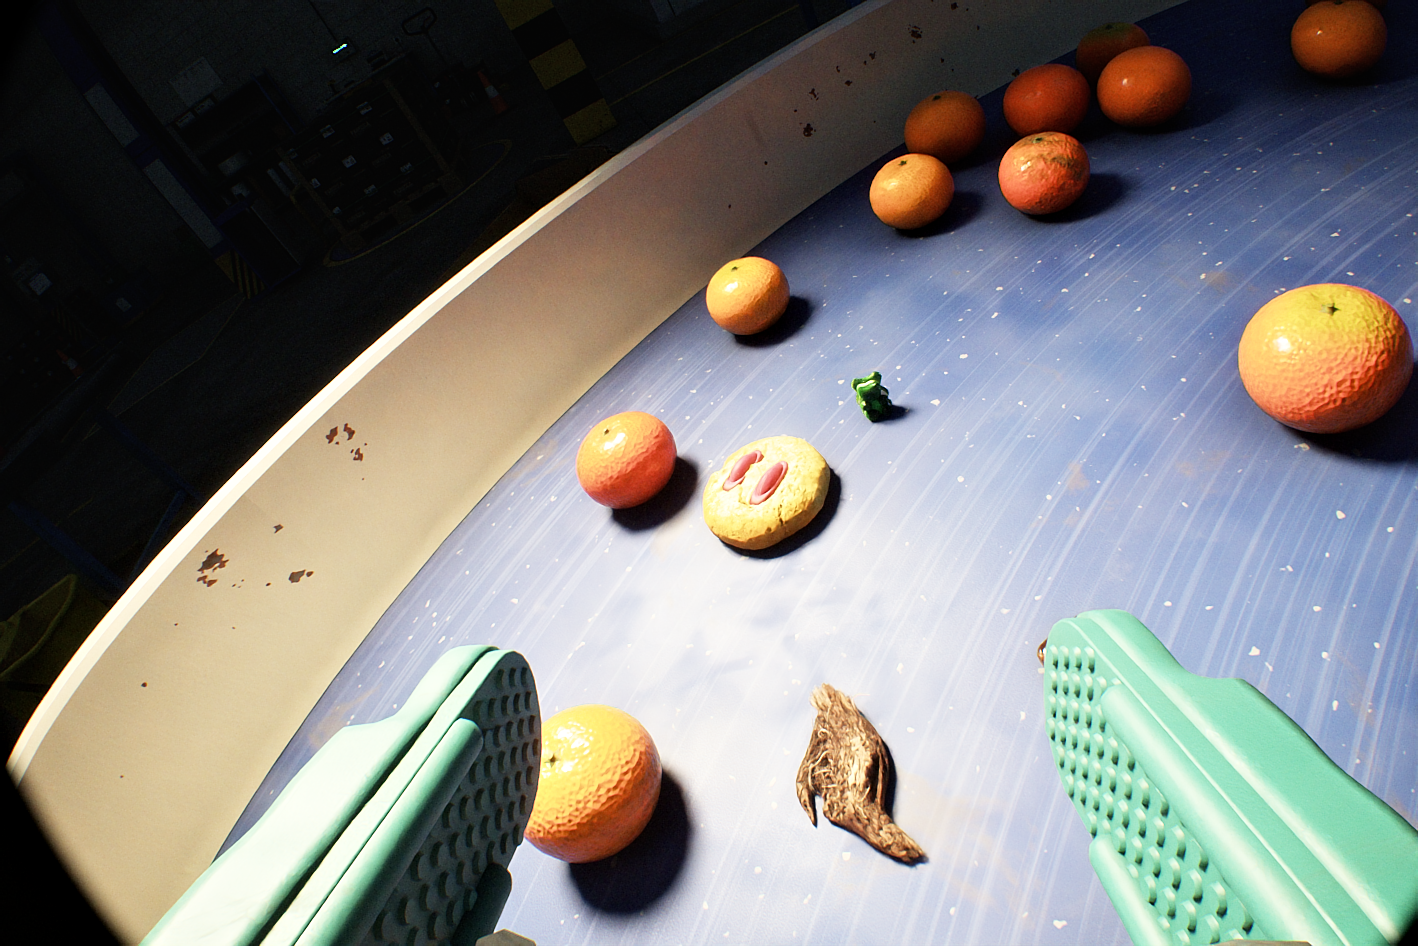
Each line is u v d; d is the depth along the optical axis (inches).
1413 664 8.50
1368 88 17.90
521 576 17.42
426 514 19.81
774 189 25.66
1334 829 2.10
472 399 20.85
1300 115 18.27
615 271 23.34
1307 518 10.65
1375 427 11.17
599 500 16.79
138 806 13.68
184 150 201.56
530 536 18.44
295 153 187.84
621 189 23.26
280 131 349.83
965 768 10.21
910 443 15.43
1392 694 8.38
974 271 19.06
